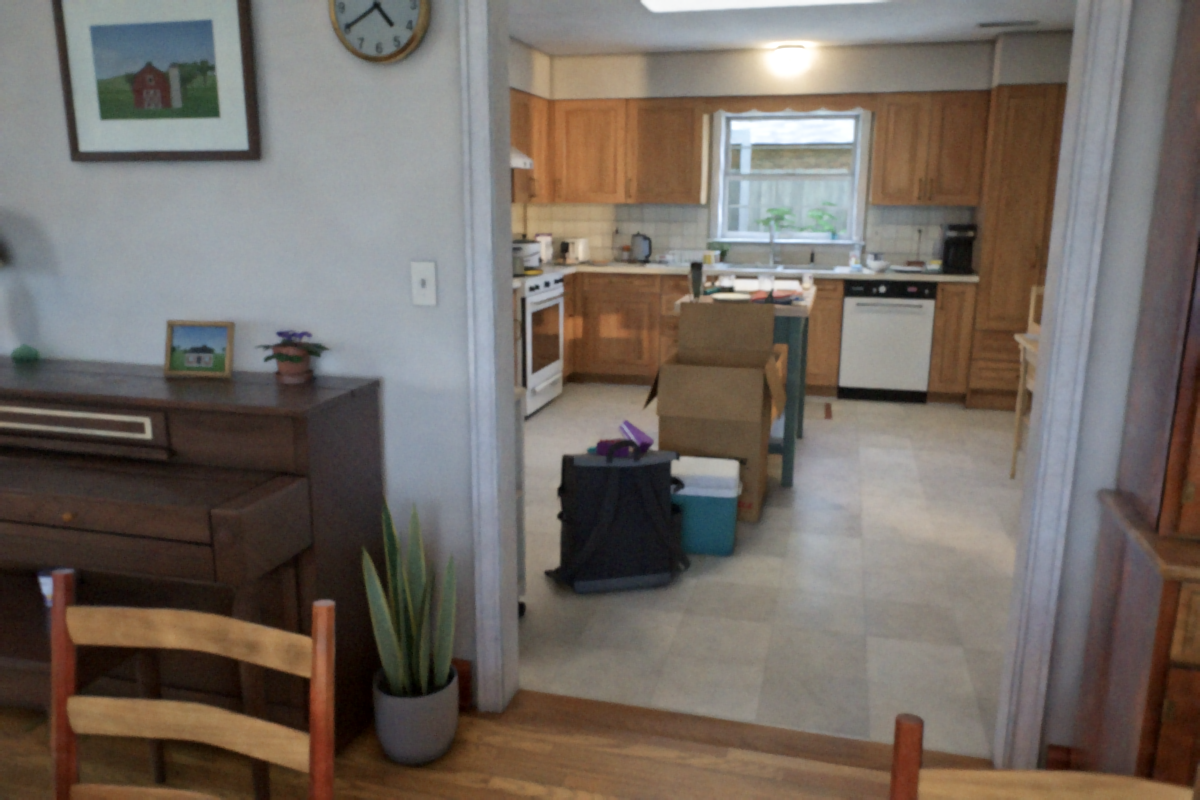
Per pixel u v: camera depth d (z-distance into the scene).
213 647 1.165
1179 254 1.712
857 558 3.679
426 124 2.273
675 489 3.347
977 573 3.538
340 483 2.254
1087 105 1.880
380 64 2.271
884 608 3.233
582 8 5.059
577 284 6.842
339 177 2.364
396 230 2.354
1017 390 6.216
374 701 2.321
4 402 2.301
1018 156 5.875
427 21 2.196
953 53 6.090
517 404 2.996
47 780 2.263
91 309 2.657
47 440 2.256
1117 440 2.012
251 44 2.350
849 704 2.620
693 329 4.452
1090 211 1.919
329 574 2.230
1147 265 1.925
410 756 2.307
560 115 6.889
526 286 5.647
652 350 6.799
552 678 2.753
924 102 6.222
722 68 6.490
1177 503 1.709
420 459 2.477
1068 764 2.176
